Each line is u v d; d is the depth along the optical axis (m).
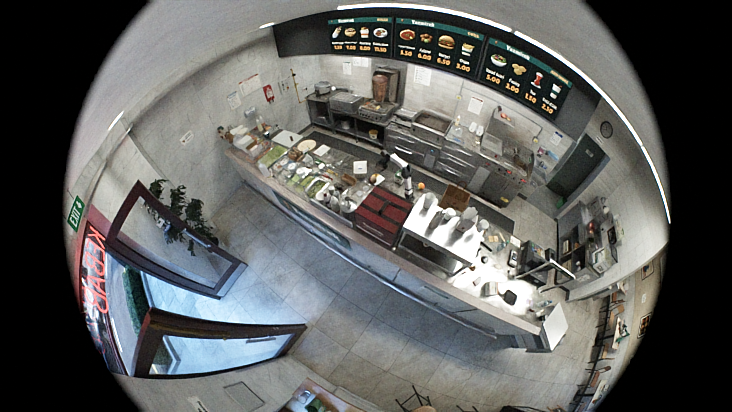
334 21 1.559
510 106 2.080
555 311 1.184
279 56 2.481
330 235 2.199
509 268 1.534
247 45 1.796
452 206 1.822
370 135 3.647
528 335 1.367
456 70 1.471
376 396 1.541
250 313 2.103
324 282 2.405
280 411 0.817
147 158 1.240
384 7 1.225
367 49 1.773
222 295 2.148
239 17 0.447
